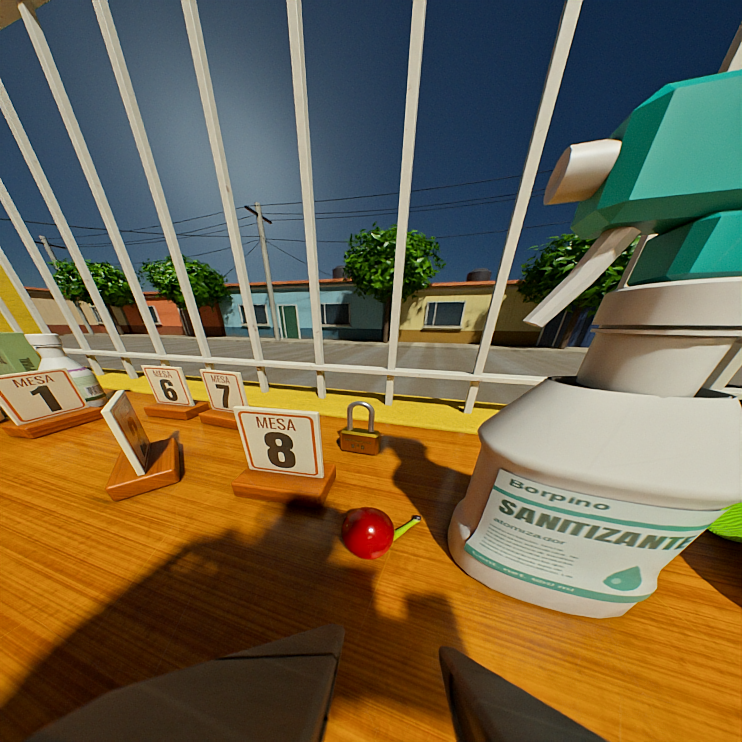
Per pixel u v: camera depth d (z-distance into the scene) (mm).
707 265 64
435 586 132
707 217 62
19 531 163
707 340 68
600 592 106
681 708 90
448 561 146
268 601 124
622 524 90
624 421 80
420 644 108
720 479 75
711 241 62
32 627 112
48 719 86
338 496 200
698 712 89
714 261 63
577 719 88
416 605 123
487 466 113
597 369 87
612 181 64
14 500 192
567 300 81
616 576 102
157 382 354
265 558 146
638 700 92
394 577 136
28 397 295
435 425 343
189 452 265
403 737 83
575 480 87
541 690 94
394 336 366
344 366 417
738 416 75
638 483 80
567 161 66
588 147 63
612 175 64
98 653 104
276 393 490
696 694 94
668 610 122
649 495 81
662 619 118
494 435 105
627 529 90
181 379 341
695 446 75
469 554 131
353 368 402
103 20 294
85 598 124
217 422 327
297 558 147
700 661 103
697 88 52
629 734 84
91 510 182
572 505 93
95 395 394
